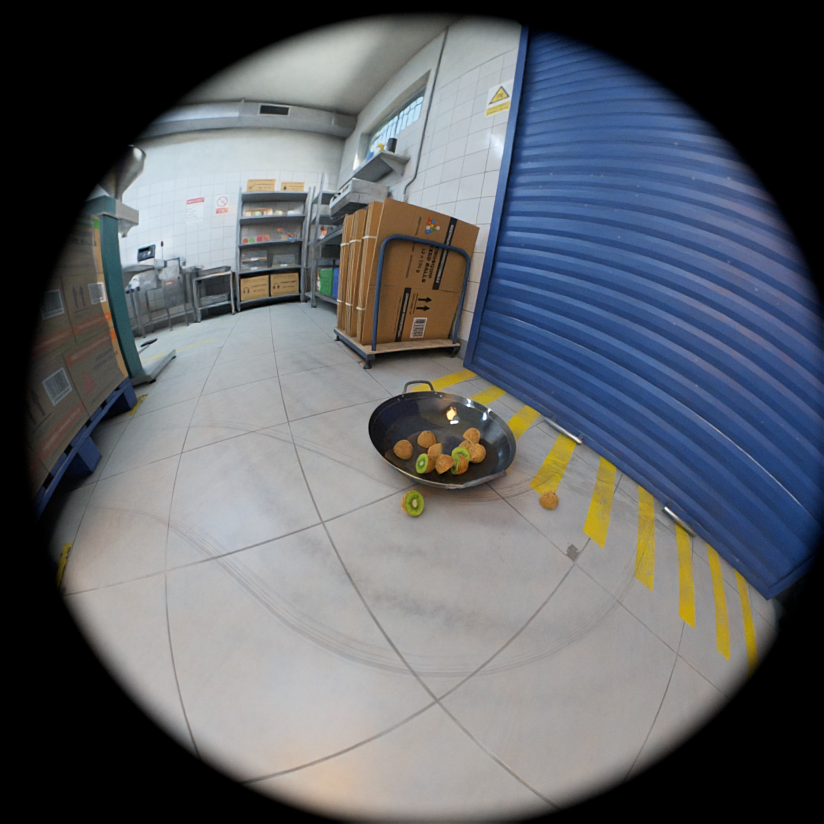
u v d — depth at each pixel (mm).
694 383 440
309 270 2996
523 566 408
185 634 147
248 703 112
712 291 305
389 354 1288
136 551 198
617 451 717
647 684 141
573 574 387
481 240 1008
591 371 746
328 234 1789
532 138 495
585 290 668
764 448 240
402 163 1176
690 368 439
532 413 958
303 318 1952
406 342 1217
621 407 676
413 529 462
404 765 92
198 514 344
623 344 624
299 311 2275
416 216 767
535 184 624
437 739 132
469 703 185
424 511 504
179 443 482
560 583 372
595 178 433
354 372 1037
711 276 290
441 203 1103
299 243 2563
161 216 988
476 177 847
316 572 342
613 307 607
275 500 445
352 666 219
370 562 384
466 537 460
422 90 759
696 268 321
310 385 890
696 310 369
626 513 534
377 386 953
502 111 505
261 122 893
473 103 562
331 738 110
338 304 1262
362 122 1383
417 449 671
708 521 408
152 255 1035
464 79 463
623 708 120
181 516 319
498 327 1039
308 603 290
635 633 243
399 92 817
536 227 716
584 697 164
